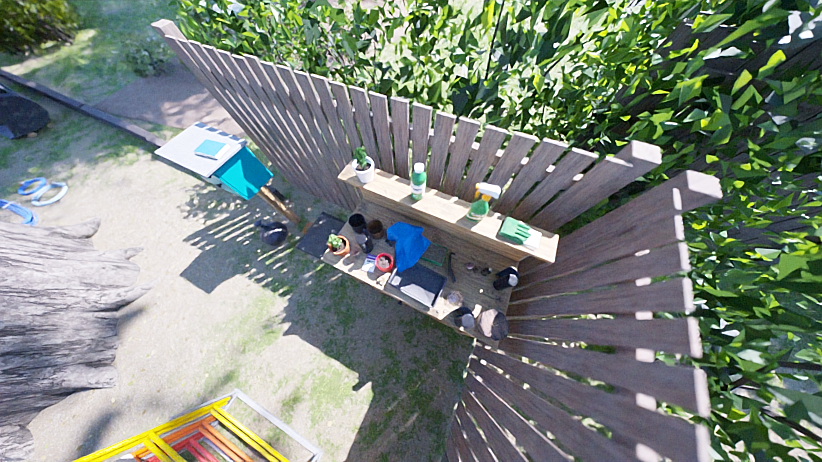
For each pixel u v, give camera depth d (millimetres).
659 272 567
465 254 1219
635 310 585
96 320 1758
